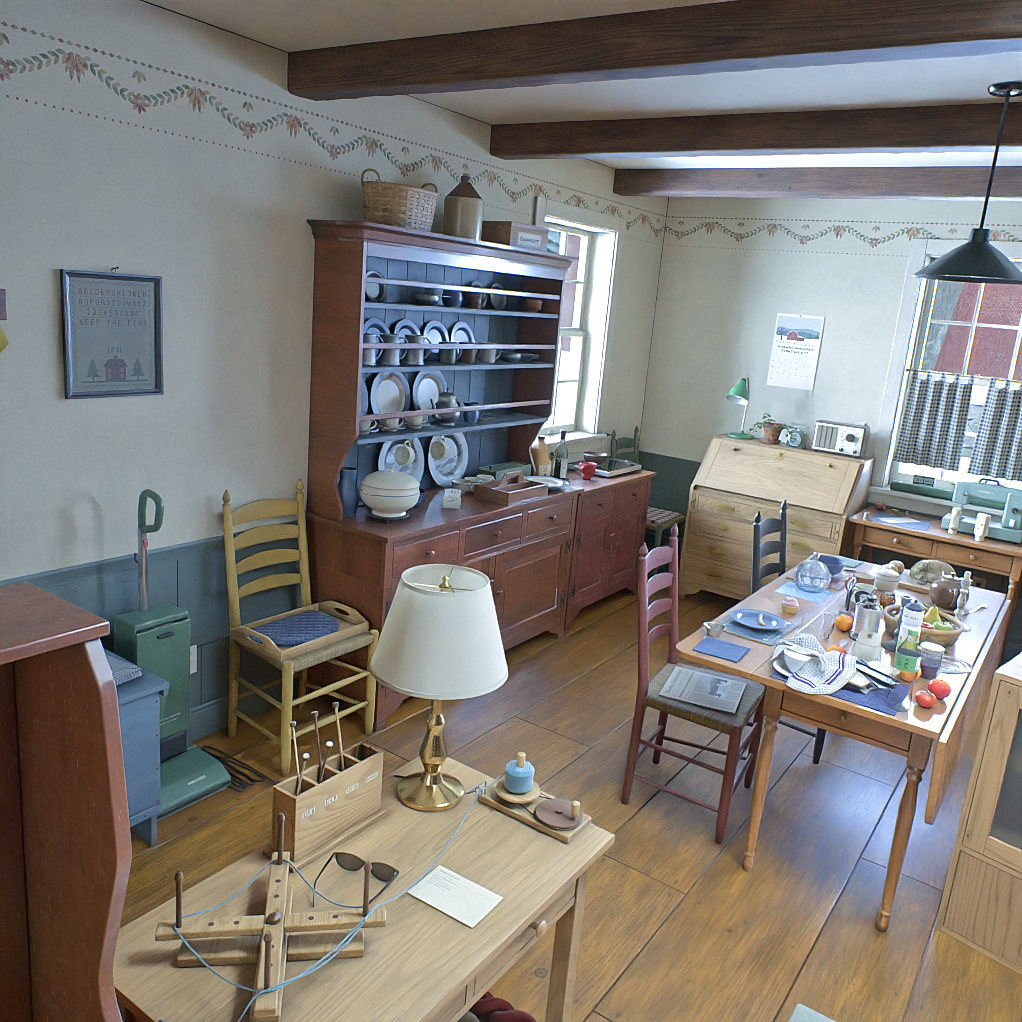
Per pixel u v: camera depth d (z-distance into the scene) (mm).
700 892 2826
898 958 2608
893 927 2741
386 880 1660
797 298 5481
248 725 3618
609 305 5478
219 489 3329
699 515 5500
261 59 3099
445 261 3722
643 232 5678
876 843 3181
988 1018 2408
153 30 2760
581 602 5072
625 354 5816
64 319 2695
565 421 5756
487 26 2664
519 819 1891
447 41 2780
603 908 2710
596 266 5484
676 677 3342
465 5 2488
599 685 4292
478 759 3513
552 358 4611
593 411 5647
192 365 3122
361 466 3923
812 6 2154
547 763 3529
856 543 5027
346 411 3496
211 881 1621
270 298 3343
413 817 1872
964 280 3119
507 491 4273
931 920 2790
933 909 2844
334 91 3127
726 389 5831
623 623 5161
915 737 2557
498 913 1604
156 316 2954
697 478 5507
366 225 3255
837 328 5369
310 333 3543
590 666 4509
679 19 2347
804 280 5441
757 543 3757
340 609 3671
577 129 3946
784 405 5624
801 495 5162
